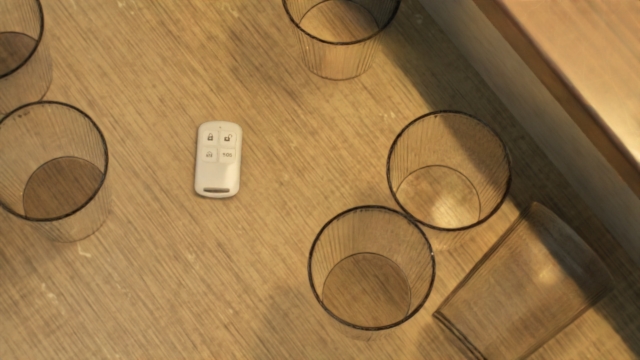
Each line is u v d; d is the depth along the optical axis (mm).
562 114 1037
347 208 1108
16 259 1096
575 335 1086
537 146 1121
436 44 1140
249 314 1088
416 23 1144
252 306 1089
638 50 970
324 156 1117
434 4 1122
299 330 1085
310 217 1106
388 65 1135
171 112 1125
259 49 1138
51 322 1085
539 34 972
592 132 977
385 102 1128
